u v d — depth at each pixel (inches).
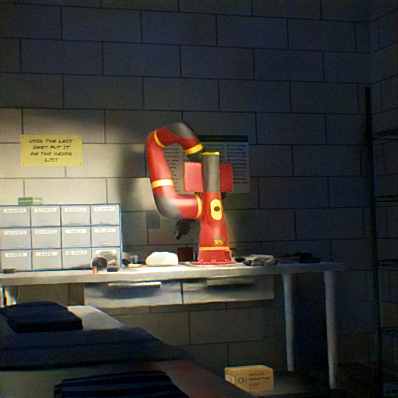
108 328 62.79
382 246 174.20
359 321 173.27
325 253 171.77
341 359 171.61
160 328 160.65
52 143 156.16
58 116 156.92
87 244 146.48
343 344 171.92
